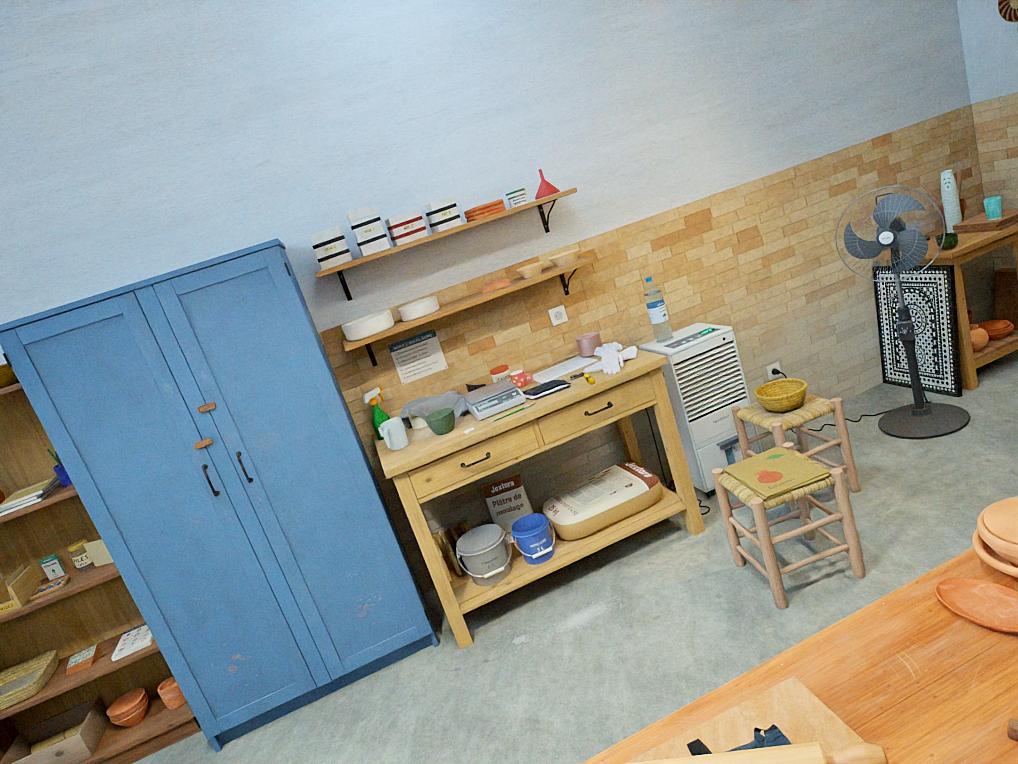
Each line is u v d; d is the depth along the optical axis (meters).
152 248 2.701
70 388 2.244
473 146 3.019
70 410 2.254
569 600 2.815
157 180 2.671
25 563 2.713
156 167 2.663
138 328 2.272
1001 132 3.696
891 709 0.988
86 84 2.554
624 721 2.101
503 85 3.018
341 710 2.594
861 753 0.859
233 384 2.394
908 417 3.311
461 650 2.719
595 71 3.134
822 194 3.589
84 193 2.604
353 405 3.018
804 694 1.046
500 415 2.708
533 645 2.604
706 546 2.877
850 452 2.864
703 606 2.508
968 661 1.026
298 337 2.429
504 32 2.985
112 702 2.891
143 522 2.373
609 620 2.604
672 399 3.172
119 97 2.591
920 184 3.775
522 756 2.096
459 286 3.082
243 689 2.566
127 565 2.372
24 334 2.177
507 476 3.291
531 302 3.196
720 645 2.286
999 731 0.905
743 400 3.192
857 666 1.082
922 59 3.667
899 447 3.155
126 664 2.610
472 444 2.615
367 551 2.631
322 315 2.934
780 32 3.388
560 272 2.940
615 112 3.193
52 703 2.821
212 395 2.372
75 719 2.831
